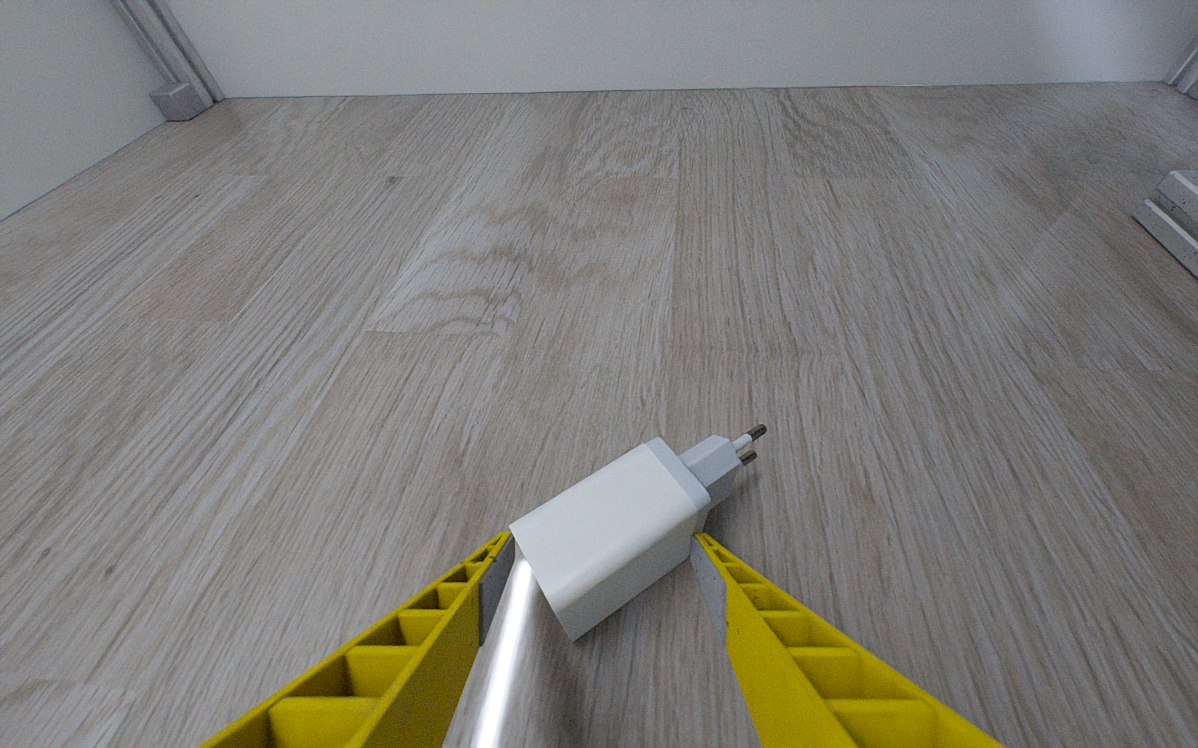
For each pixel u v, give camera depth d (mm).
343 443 219
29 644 171
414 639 94
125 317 289
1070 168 330
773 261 285
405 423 224
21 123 385
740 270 281
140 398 245
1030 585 163
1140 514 176
